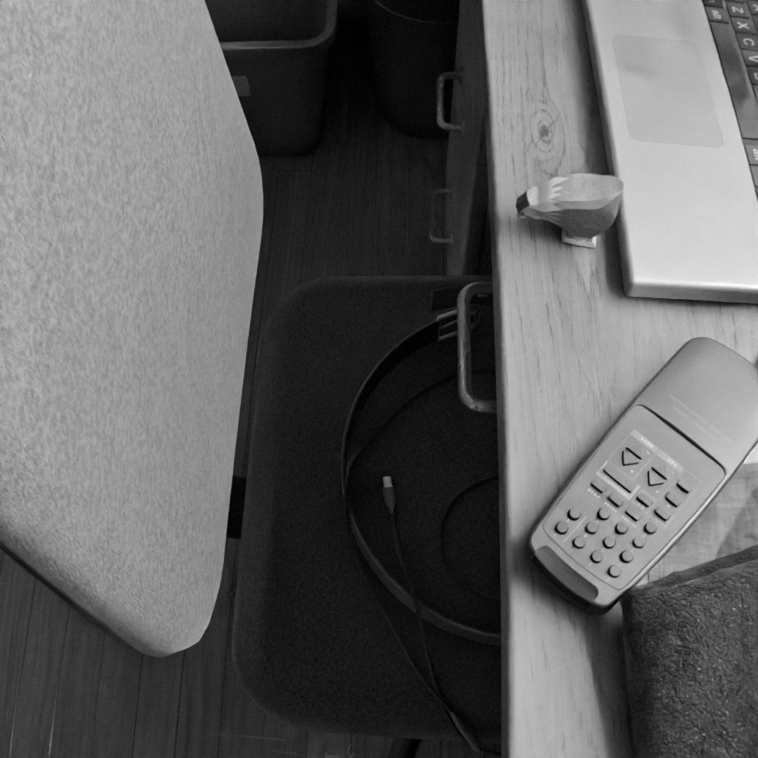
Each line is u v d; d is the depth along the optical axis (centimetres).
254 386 133.3
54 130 34.1
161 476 46.5
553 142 56.6
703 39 59.4
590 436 46.9
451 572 72.8
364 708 68.4
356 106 160.4
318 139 153.4
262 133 148.5
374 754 108.6
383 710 68.3
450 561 73.5
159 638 48.4
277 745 109.2
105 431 39.4
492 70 59.8
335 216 148.2
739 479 45.3
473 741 67.1
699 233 51.0
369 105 160.5
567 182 50.0
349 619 71.2
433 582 72.7
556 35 61.7
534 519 44.7
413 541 74.3
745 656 37.7
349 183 151.6
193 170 52.5
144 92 44.1
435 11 154.0
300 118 144.4
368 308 85.0
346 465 76.7
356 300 85.5
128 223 42.3
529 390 48.2
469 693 68.4
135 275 43.3
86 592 40.8
